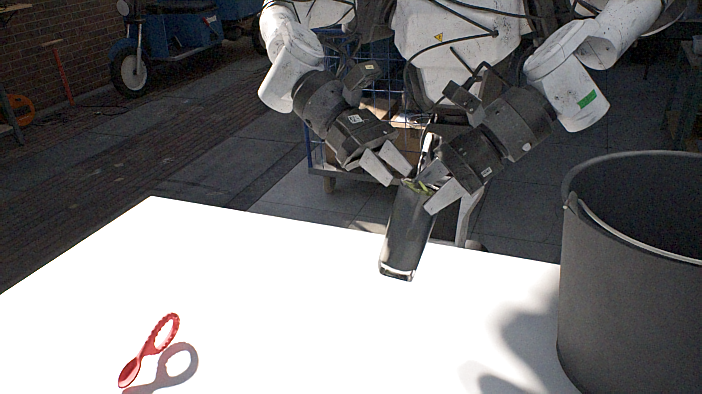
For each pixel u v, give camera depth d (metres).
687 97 2.935
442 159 0.794
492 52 1.149
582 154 3.302
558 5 1.113
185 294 0.983
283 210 2.907
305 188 3.122
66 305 0.977
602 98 0.756
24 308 0.977
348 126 0.814
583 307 0.678
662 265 0.565
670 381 0.630
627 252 0.587
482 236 2.570
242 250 1.099
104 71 5.295
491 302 0.914
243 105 4.539
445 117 1.341
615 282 0.615
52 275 1.063
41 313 0.962
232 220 1.210
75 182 3.377
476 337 0.843
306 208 2.912
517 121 0.743
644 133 3.523
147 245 1.138
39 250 2.699
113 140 3.983
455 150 0.793
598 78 4.593
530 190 2.942
